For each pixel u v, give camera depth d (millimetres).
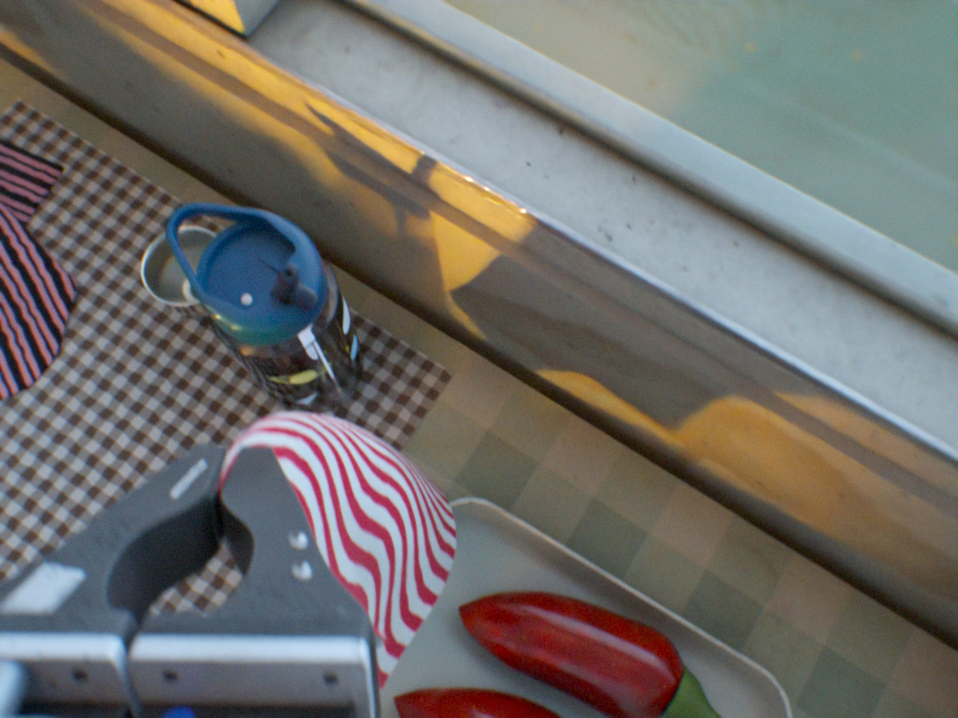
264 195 577
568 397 558
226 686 151
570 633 457
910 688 484
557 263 416
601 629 458
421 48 431
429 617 494
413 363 551
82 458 529
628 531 514
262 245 420
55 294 556
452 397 544
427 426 537
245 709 152
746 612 498
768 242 393
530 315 473
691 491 523
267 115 453
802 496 462
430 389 545
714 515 518
